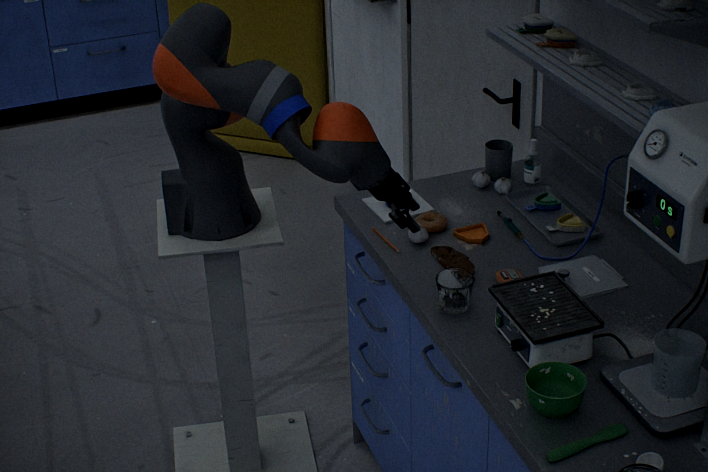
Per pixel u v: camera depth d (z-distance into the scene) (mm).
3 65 5713
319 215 4872
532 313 2307
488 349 2379
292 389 3757
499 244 2781
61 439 3555
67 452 3495
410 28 4054
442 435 2626
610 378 2231
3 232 4843
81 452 3494
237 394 3226
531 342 2260
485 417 2329
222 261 3007
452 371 2473
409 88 4173
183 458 3436
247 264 4517
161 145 5612
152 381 3825
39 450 3507
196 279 4426
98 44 5841
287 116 2343
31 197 5143
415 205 2596
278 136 2381
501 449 2274
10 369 3913
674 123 1944
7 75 5744
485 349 2379
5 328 4153
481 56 3500
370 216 2940
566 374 2202
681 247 1904
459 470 2555
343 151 2347
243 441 3312
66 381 3839
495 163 3062
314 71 5120
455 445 2546
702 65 2382
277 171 5286
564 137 3059
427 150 4128
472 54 3564
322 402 3687
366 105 4721
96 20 5779
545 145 3133
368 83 4638
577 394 2105
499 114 3456
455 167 3894
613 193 2816
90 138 5731
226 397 3224
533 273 2650
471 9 3502
